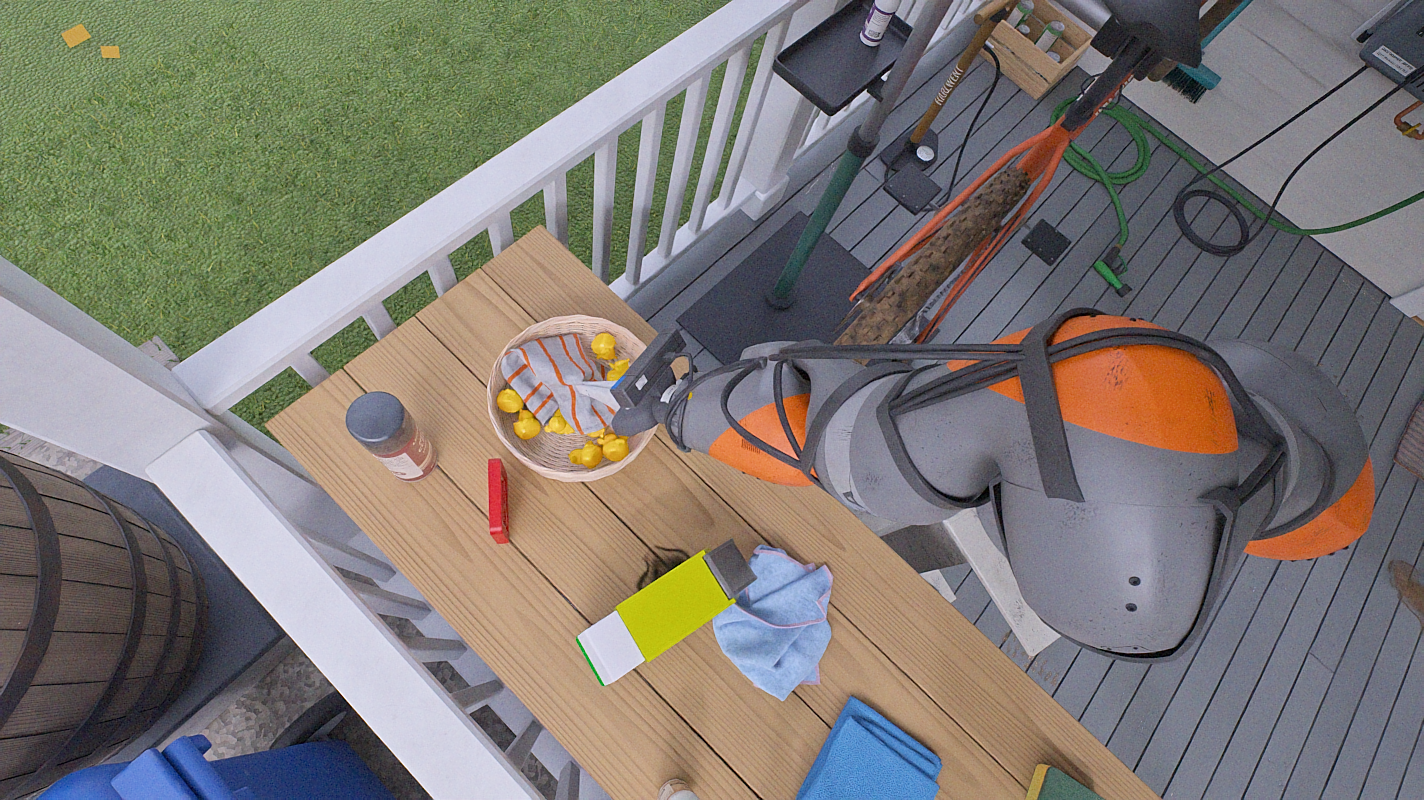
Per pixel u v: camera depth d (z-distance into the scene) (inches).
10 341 24.62
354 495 37.44
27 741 35.77
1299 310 97.93
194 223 77.04
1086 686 73.56
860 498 23.87
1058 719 38.95
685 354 33.04
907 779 35.83
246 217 78.27
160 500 55.48
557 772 58.64
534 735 53.30
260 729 60.79
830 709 37.25
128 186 77.41
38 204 75.04
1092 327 17.55
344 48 88.87
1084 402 16.74
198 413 35.12
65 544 37.37
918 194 58.85
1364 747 75.91
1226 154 103.91
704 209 76.67
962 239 41.63
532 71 92.28
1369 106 88.85
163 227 76.30
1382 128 89.62
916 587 40.45
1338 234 100.79
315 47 88.23
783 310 84.15
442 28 92.56
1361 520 25.76
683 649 37.20
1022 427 17.98
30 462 41.15
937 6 46.09
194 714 51.68
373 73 88.16
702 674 36.89
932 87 102.72
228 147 81.13
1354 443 25.95
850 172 61.67
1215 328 94.32
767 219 89.27
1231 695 75.69
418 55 90.30
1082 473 16.51
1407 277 98.51
